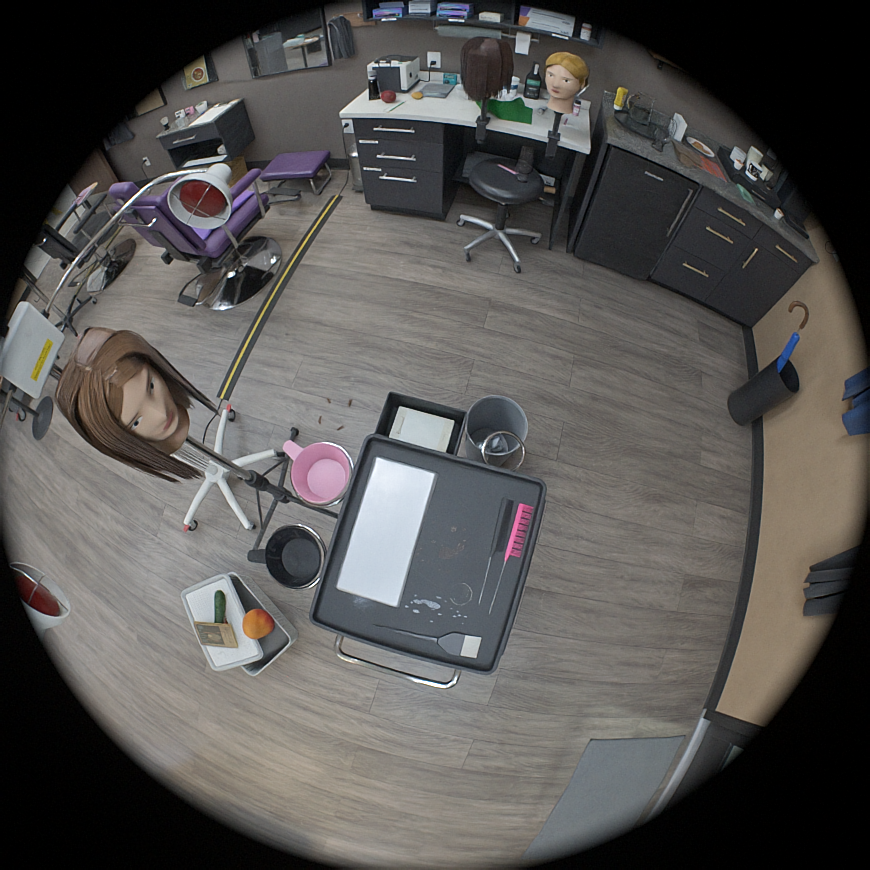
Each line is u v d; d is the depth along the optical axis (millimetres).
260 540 1459
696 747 1183
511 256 2046
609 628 1460
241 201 1612
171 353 1891
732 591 1467
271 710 1344
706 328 1929
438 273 2004
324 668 1423
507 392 1792
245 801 1132
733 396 1720
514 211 2173
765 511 1454
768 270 1388
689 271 1720
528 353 1853
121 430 456
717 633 1405
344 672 1420
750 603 1329
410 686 1404
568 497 1644
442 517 806
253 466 1692
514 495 819
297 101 1759
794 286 1343
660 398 1785
